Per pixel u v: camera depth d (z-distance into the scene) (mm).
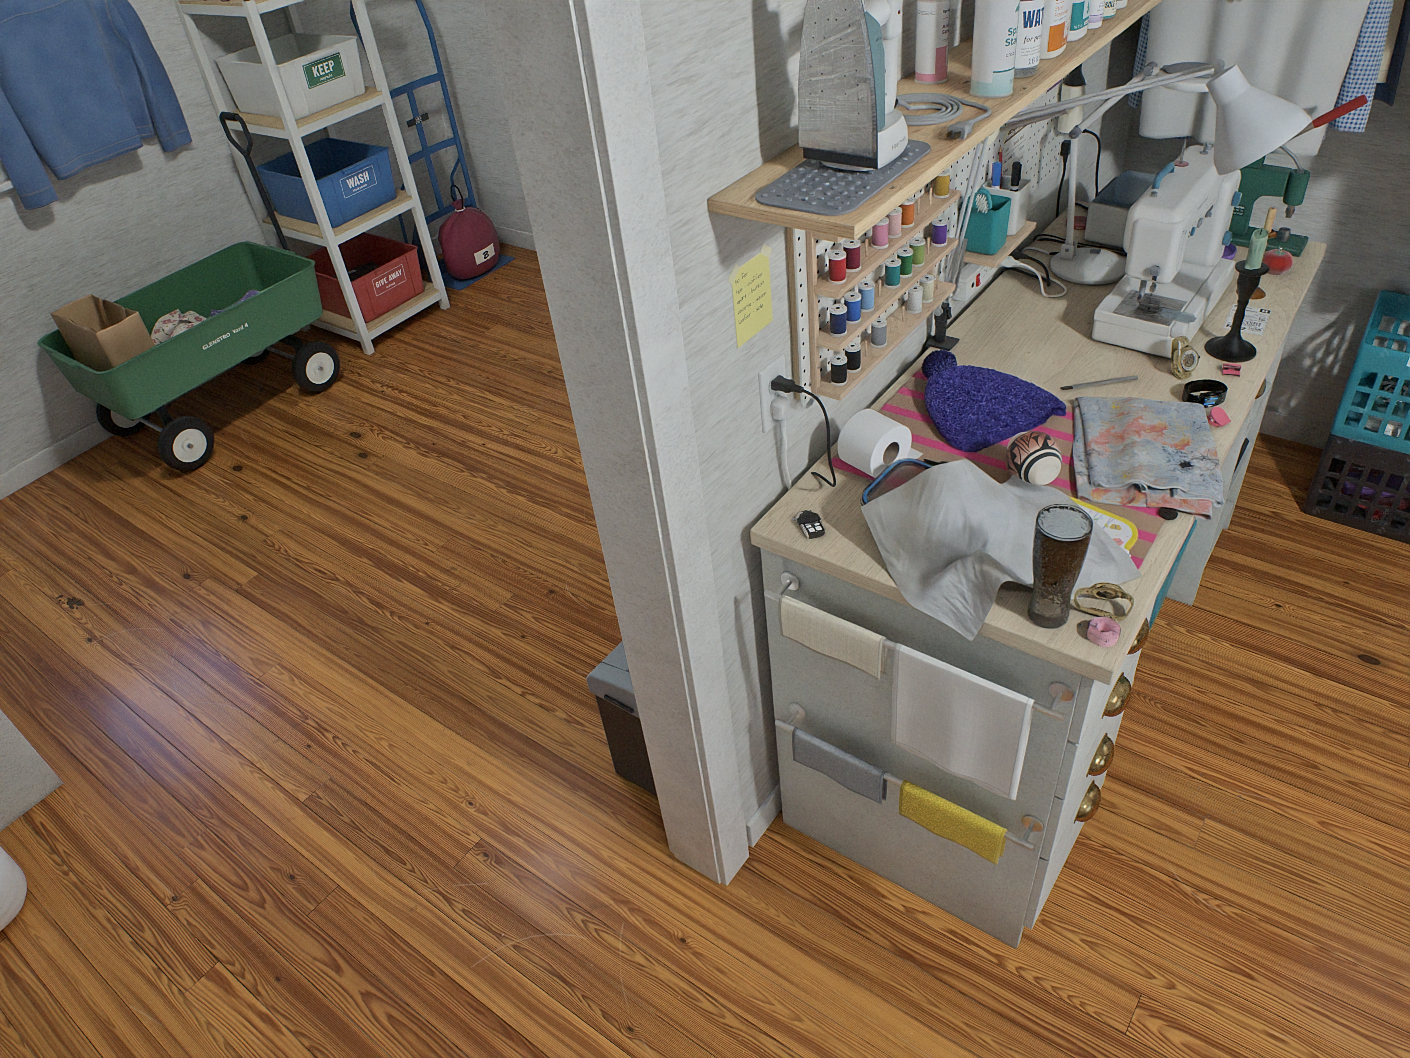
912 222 1633
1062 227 2369
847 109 1202
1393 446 2485
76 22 3104
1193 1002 1772
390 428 3575
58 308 3445
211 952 2042
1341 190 2542
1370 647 2359
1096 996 1801
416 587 2885
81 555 3170
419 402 3695
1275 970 1798
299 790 2353
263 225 3940
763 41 1256
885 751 1762
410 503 3208
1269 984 1779
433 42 4079
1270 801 2071
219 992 1971
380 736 2461
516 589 2835
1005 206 1856
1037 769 1539
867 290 1588
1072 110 2127
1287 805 2059
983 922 1901
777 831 2145
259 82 3474
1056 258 2208
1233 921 1880
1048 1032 1761
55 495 3464
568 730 2419
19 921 2136
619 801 2245
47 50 3064
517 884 2105
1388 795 2048
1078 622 1385
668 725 1769
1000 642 1411
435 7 4143
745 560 1680
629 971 1933
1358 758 2126
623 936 1991
